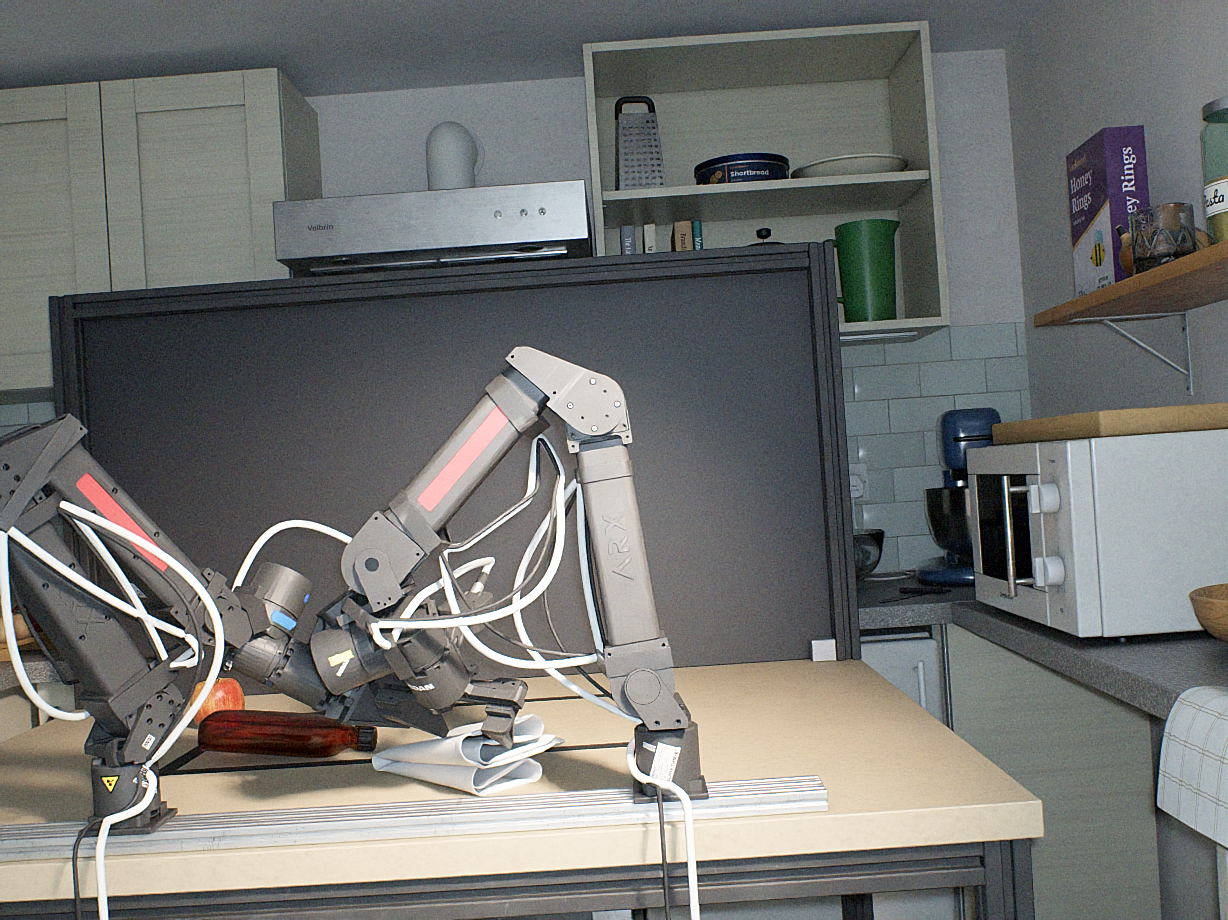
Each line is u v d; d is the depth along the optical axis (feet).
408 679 3.773
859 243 8.184
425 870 3.623
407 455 6.547
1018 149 8.834
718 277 6.536
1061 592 5.213
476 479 3.669
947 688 7.126
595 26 7.997
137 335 6.562
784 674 6.096
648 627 3.668
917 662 6.802
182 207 7.982
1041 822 3.607
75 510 3.536
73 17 7.222
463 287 6.417
